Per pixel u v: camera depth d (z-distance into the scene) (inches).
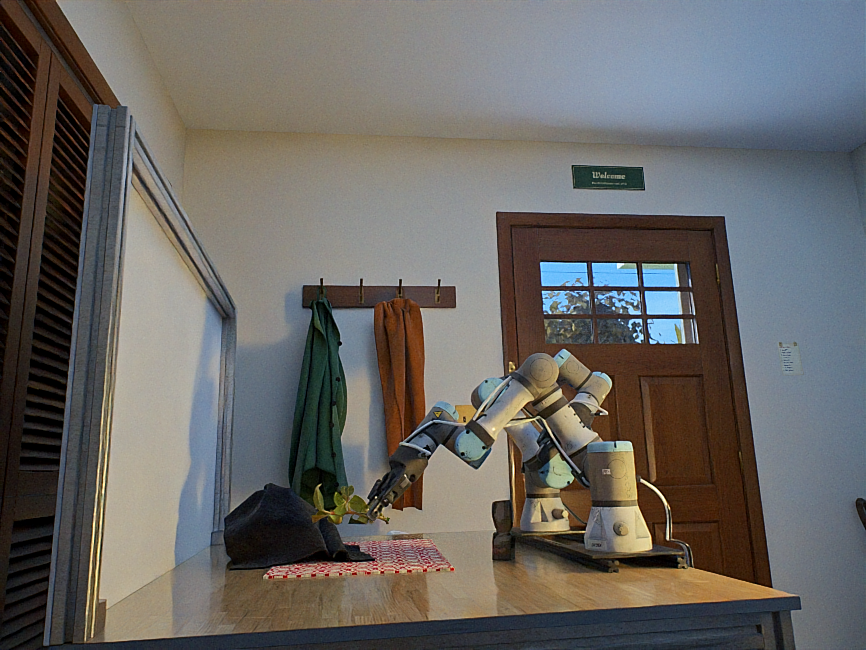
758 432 109.29
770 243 117.30
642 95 102.61
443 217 110.63
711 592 38.34
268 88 97.84
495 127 110.96
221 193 106.75
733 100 104.79
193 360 62.90
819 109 108.25
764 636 36.24
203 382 68.05
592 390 65.66
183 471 58.86
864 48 92.44
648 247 114.16
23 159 56.20
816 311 115.50
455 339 106.31
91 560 31.52
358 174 110.41
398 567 50.70
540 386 54.32
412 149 112.63
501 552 54.08
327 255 106.70
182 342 58.09
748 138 117.31
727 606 35.87
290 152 109.76
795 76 98.72
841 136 117.57
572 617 34.45
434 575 47.43
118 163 35.85
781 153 121.68
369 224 108.74
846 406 112.27
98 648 30.74
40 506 58.51
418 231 109.54
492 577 45.83
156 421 49.44
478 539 70.56
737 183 119.13
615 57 92.83
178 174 103.51
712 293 113.76
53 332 62.79
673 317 112.27
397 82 97.28
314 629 32.38
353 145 111.44
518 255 110.82
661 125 111.90
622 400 107.59
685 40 89.54
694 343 111.41
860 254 119.10
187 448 60.48
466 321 107.19
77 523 32.05
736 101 105.11
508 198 112.87
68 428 32.63
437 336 106.05
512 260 110.97
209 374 71.47
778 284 115.72
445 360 105.35
